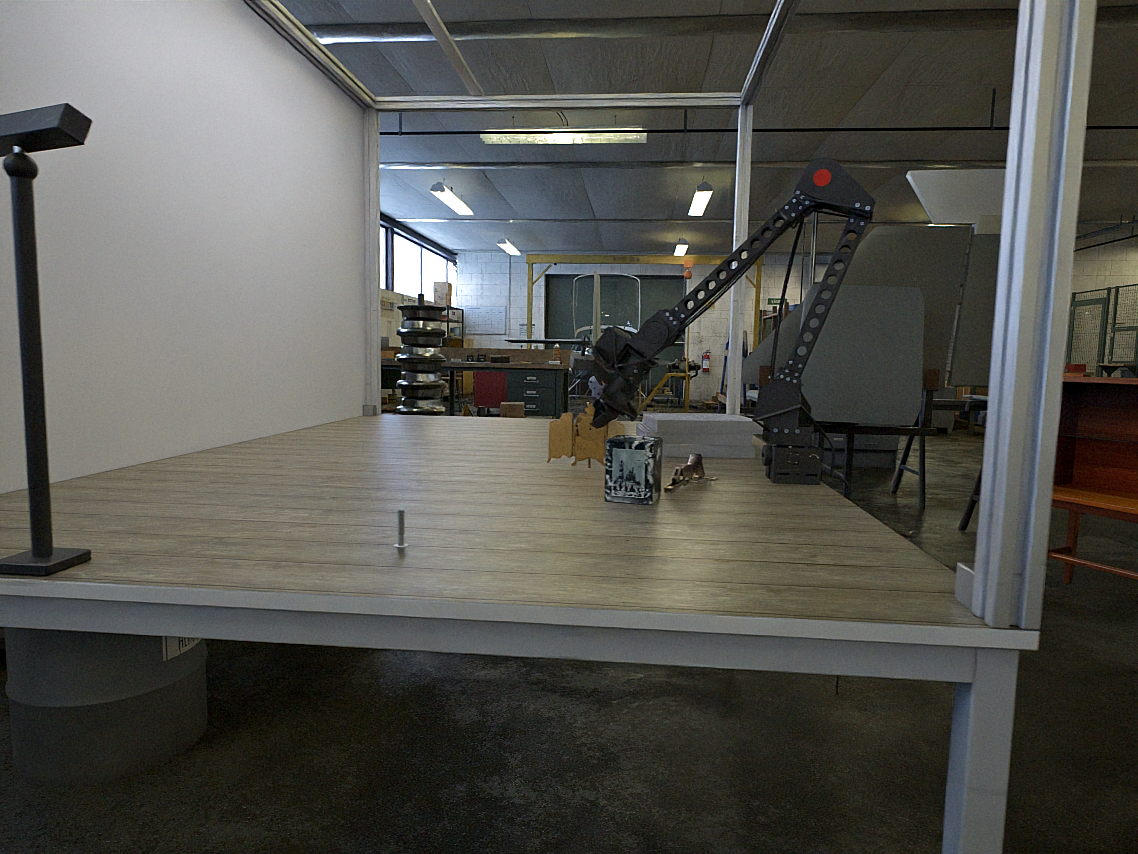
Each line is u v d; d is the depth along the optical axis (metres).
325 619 0.692
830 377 3.539
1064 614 2.786
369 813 1.504
